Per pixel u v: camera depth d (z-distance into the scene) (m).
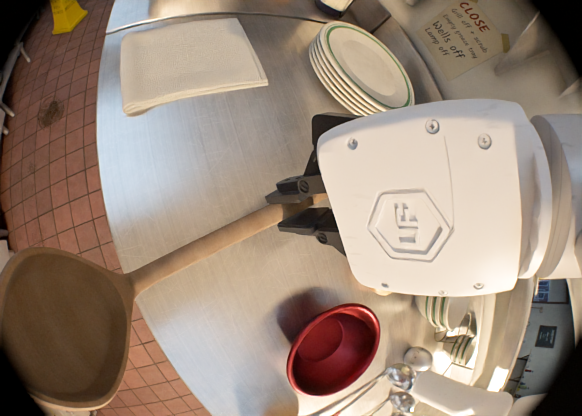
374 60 0.357
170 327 0.213
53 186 0.710
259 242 0.274
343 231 0.111
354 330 0.298
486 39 0.212
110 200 0.203
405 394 0.309
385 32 0.415
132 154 0.219
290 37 0.342
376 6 0.384
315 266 0.301
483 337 0.389
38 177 0.652
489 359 0.351
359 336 0.293
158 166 0.233
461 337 0.401
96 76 0.839
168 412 0.772
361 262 0.112
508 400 0.129
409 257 0.088
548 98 0.144
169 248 0.228
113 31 0.204
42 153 0.667
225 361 0.232
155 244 0.222
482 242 0.059
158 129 0.236
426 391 0.324
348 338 0.300
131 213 0.213
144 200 0.222
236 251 0.261
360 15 0.445
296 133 0.315
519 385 0.962
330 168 0.098
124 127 0.216
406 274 0.094
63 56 0.677
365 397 0.314
